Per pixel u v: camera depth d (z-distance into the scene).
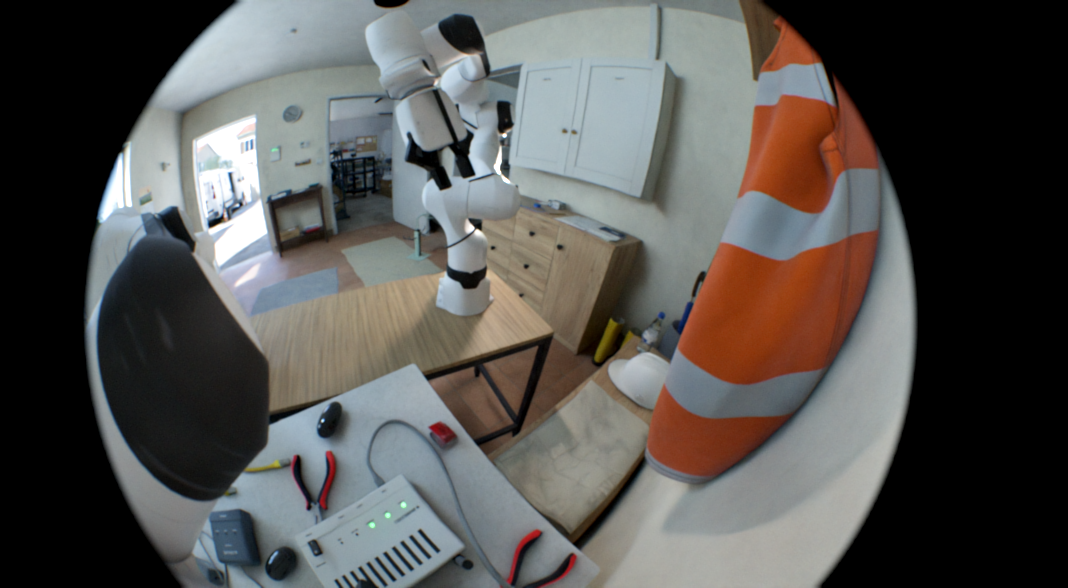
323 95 1.798
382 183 5.363
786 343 0.106
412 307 0.759
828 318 0.077
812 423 0.087
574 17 0.839
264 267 2.237
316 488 0.259
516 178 2.002
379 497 0.251
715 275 0.170
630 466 0.584
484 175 0.563
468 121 0.605
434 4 0.775
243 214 5.101
